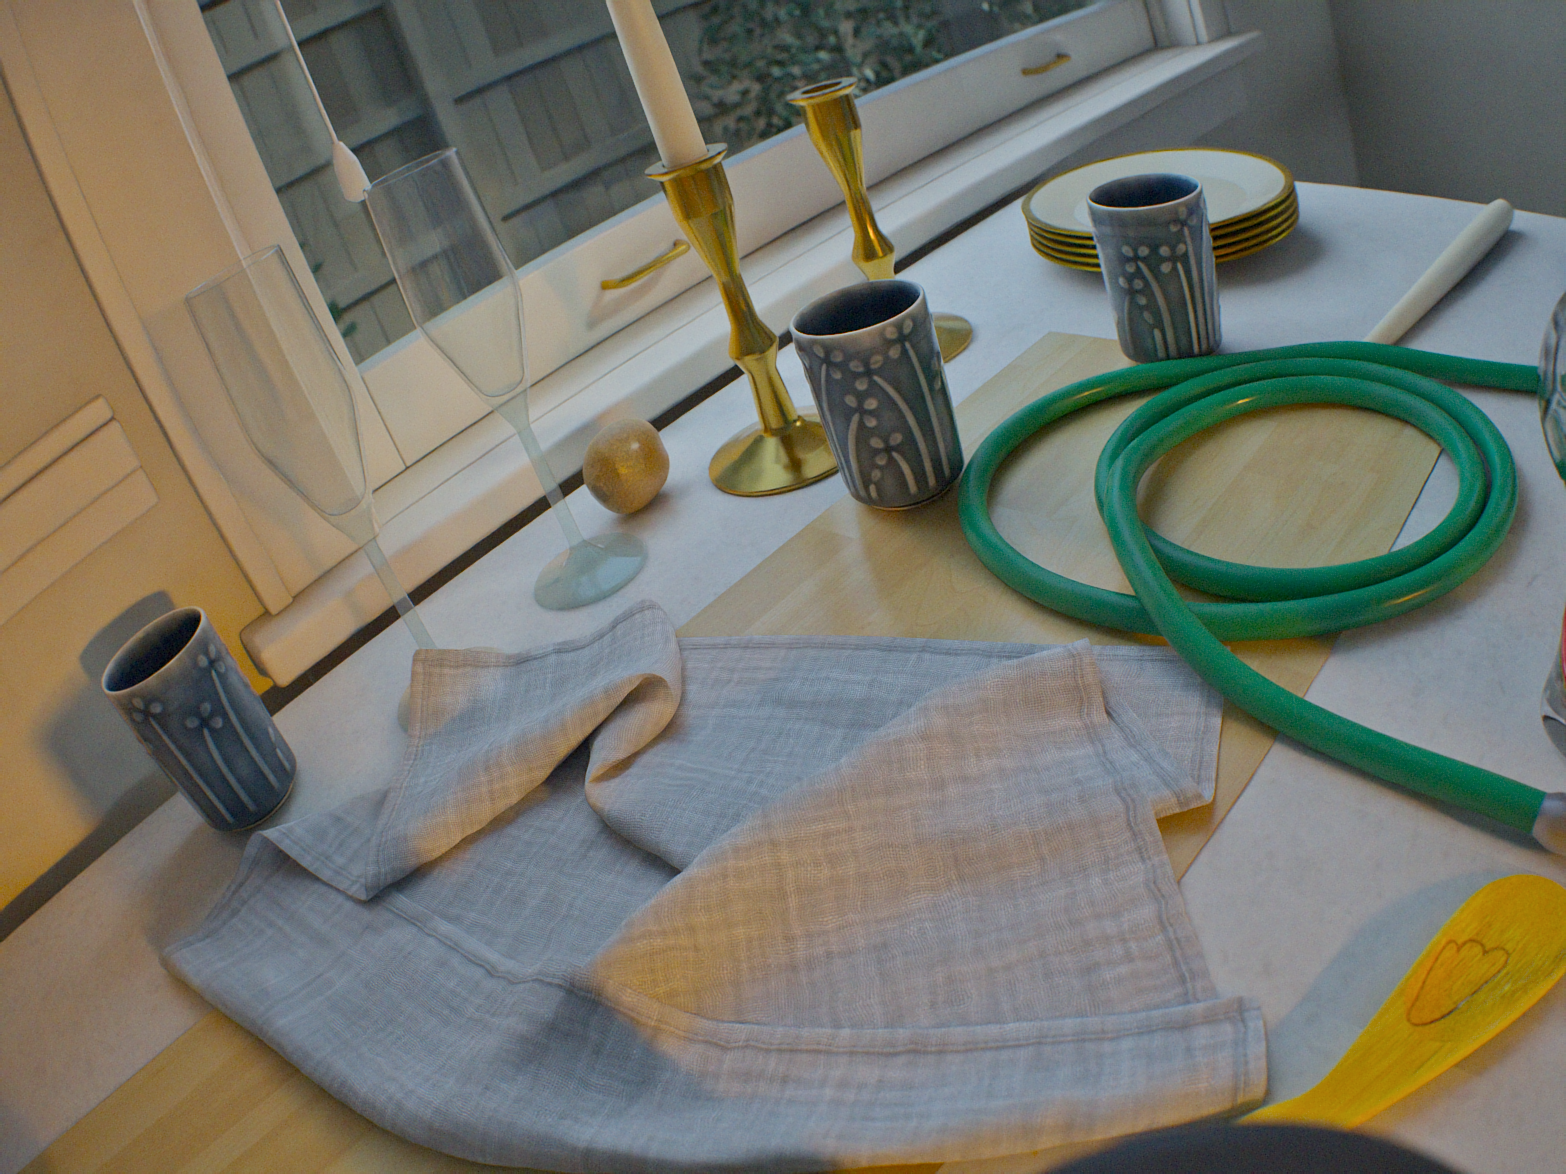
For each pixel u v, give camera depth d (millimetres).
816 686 425
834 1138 257
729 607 490
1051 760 348
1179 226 484
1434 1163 77
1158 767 329
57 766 513
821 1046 292
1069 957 291
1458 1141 199
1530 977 222
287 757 474
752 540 532
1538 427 404
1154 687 365
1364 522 397
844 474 508
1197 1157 88
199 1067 346
